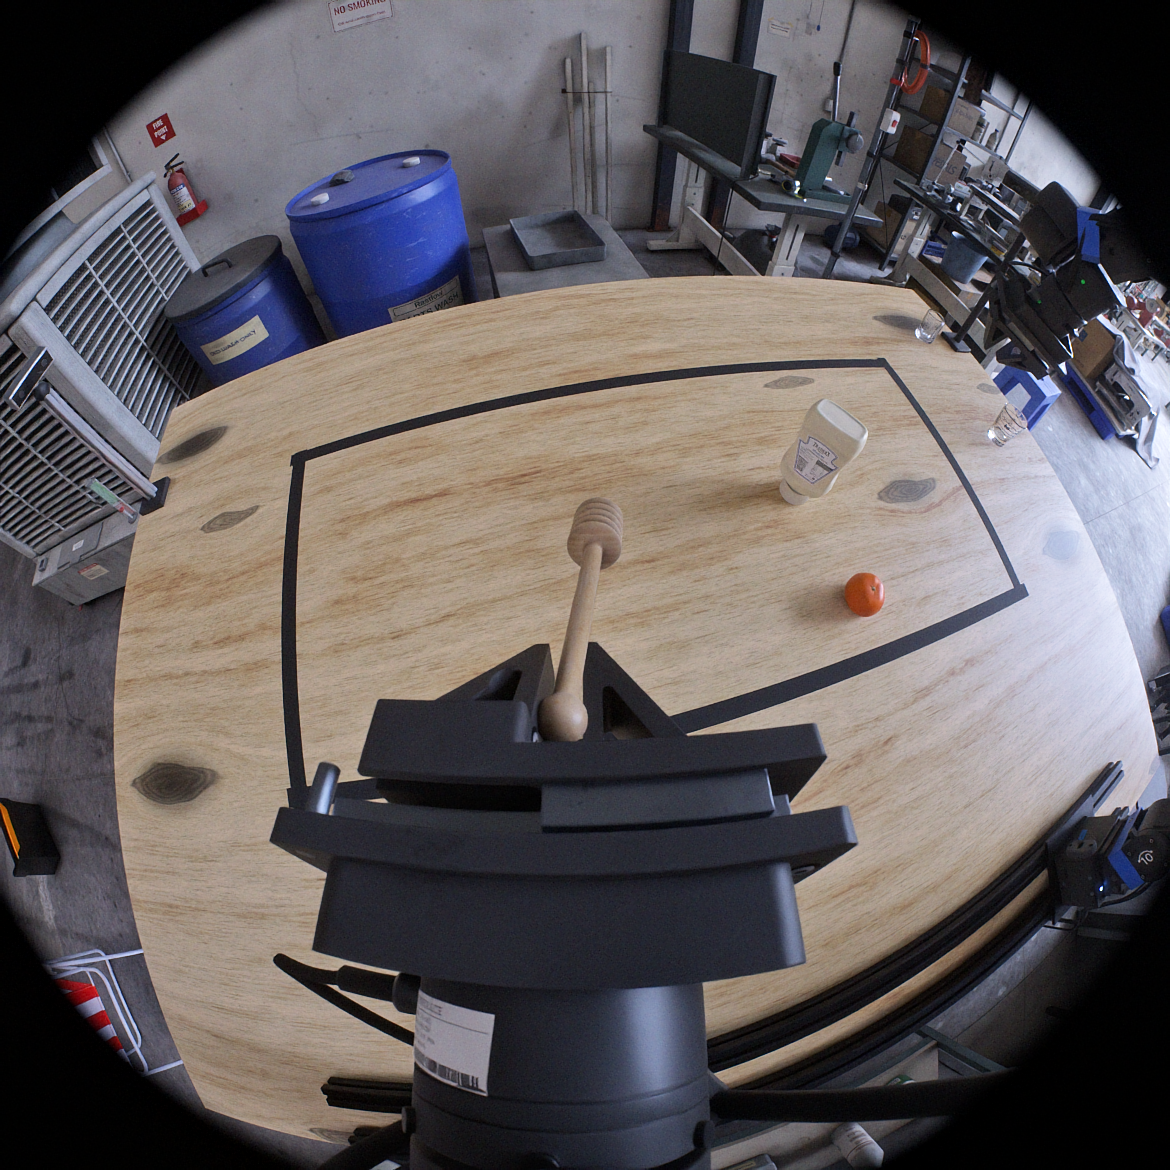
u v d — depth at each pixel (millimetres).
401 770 75
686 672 464
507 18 1044
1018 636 468
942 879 356
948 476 573
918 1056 567
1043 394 1322
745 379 633
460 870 61
